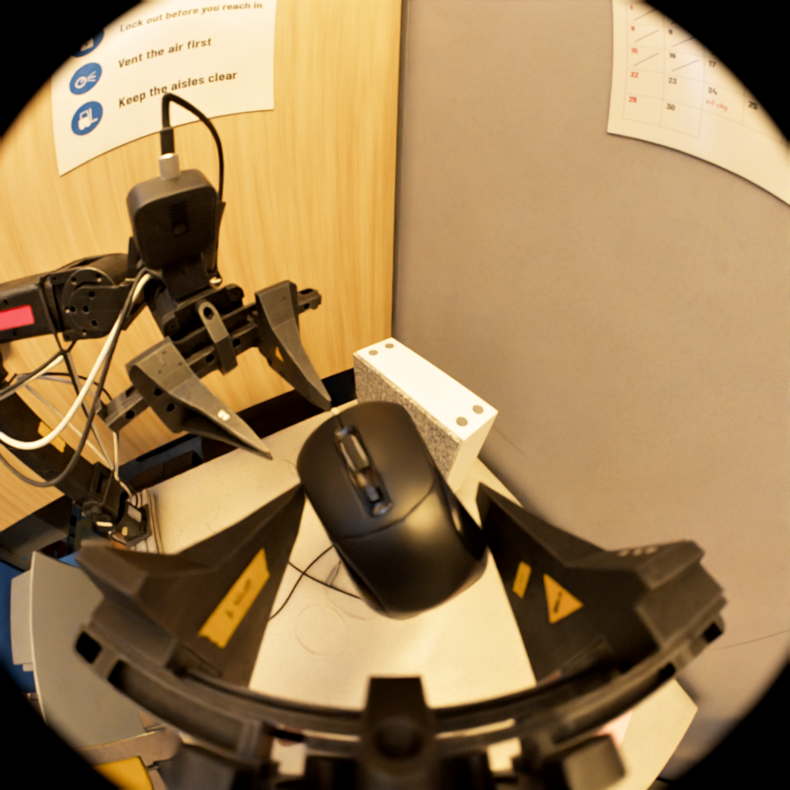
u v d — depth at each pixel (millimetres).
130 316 120
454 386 311
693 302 112
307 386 129
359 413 115
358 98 215
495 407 403
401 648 242
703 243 82
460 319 396
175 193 65
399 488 86
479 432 278
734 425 98
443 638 251
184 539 315
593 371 234
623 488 230
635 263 148
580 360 245
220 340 122
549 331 268
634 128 73
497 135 184
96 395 98
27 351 127
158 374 88
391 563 75
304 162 262
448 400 293
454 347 437
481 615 271
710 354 111
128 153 109
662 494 181
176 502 360
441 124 227
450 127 221
